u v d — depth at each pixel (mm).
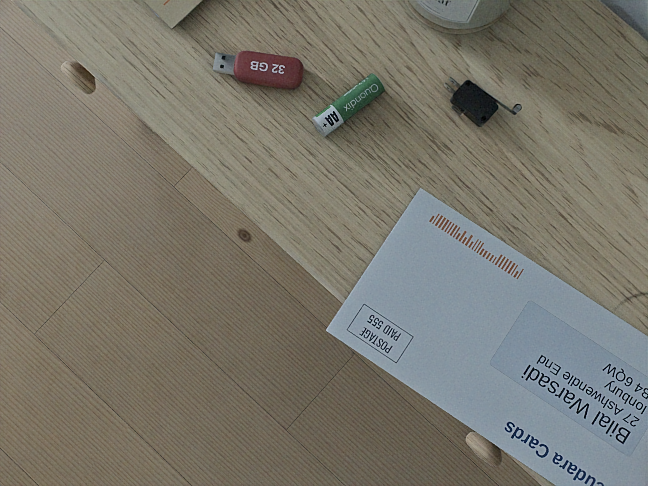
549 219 405
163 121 411
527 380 394
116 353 1188
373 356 395
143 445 1172
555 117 411
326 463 1169
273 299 1197
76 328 1192
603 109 411
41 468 1169
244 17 417
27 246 1206
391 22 417
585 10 417
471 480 1166
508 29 416
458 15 387
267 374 1184
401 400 1180
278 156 409
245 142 409
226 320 1193
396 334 396
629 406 392
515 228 404
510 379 394
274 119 411
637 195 406
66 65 480
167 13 410
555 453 390
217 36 416
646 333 398
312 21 417
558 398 393
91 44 416
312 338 1190
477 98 401
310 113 411
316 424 1176
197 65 414
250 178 407
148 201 1214
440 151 409
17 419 1177
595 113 411
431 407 1178
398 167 408
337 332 396
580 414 392
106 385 1182
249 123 411
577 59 414
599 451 390
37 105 1232
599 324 397
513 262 400
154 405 1179
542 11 417
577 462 389
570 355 395
